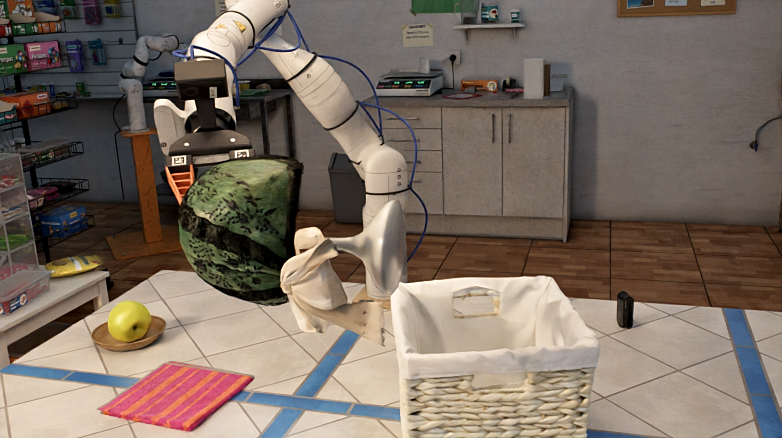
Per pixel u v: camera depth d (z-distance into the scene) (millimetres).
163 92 5075
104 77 5638
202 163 1075
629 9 4577
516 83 4881
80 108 5786
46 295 2793
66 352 1529
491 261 4310
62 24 5610
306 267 822
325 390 1339
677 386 1302
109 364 1470
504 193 4575
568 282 3957
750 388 1285
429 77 4816
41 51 3619
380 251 841
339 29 5090
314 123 5319
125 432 1234
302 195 5494
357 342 1519
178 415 1263
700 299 3675
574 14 4676
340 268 4302
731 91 4560
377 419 1241
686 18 4517
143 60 4621
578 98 4805
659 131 4731
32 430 1251
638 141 4780
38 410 1312
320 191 5448
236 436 1209
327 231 4988
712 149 4678
